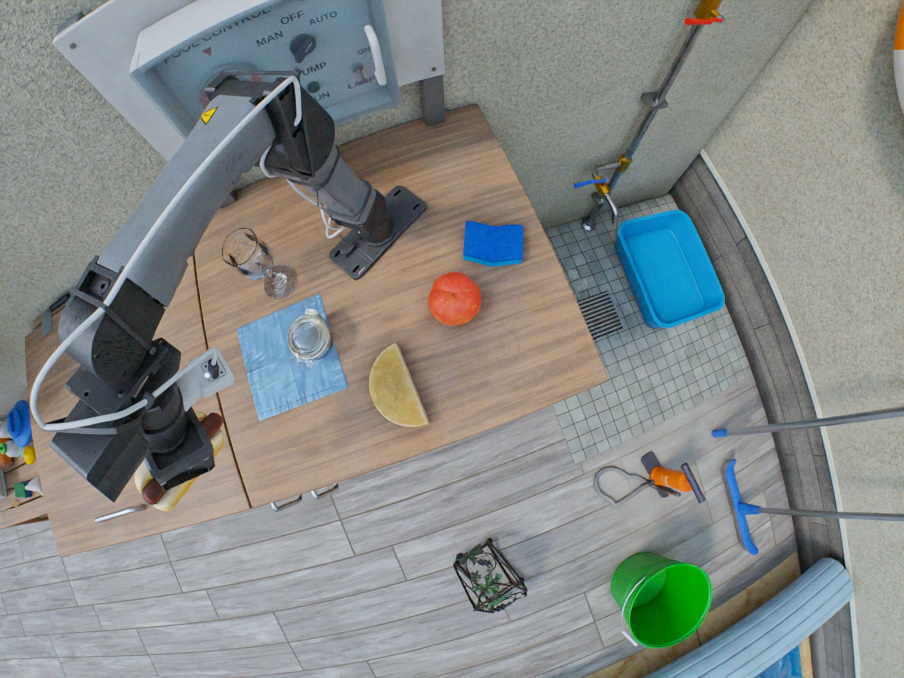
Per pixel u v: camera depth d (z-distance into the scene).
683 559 1.410
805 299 1.092
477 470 1.486
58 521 0.625
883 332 0.792
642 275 1.608
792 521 1.419
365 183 0.550
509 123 0.908
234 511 0.647
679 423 1.510
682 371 1.543
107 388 0.236
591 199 1.501
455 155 0.768
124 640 1.297
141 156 0.541
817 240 0.956
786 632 0.966
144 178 0.591
